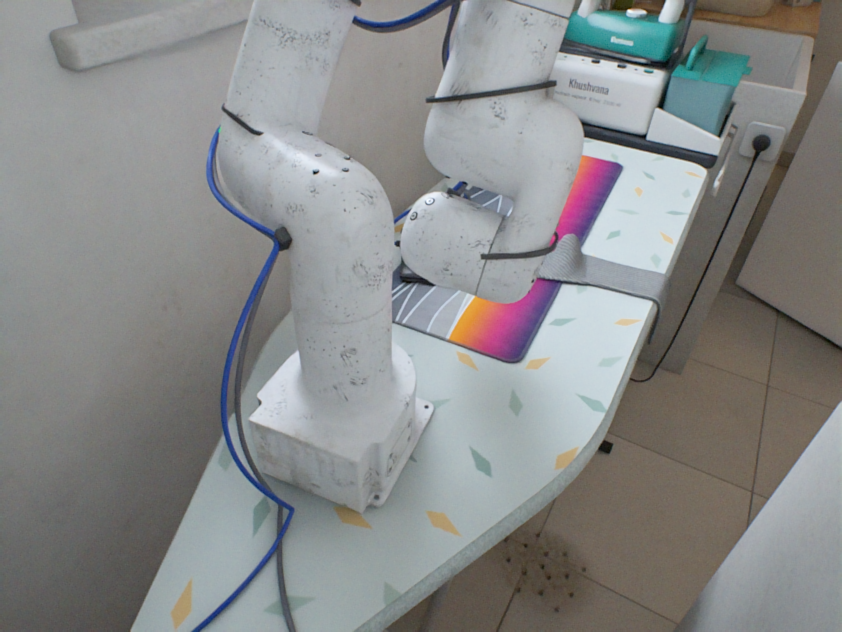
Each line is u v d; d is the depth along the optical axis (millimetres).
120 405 672
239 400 420
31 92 476
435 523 502
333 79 813
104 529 717
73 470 644
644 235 870
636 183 998
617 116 1119
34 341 552
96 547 716
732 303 2181
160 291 667
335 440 473
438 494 523
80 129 522
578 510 1499
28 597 649
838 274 1913
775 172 3044
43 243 528
